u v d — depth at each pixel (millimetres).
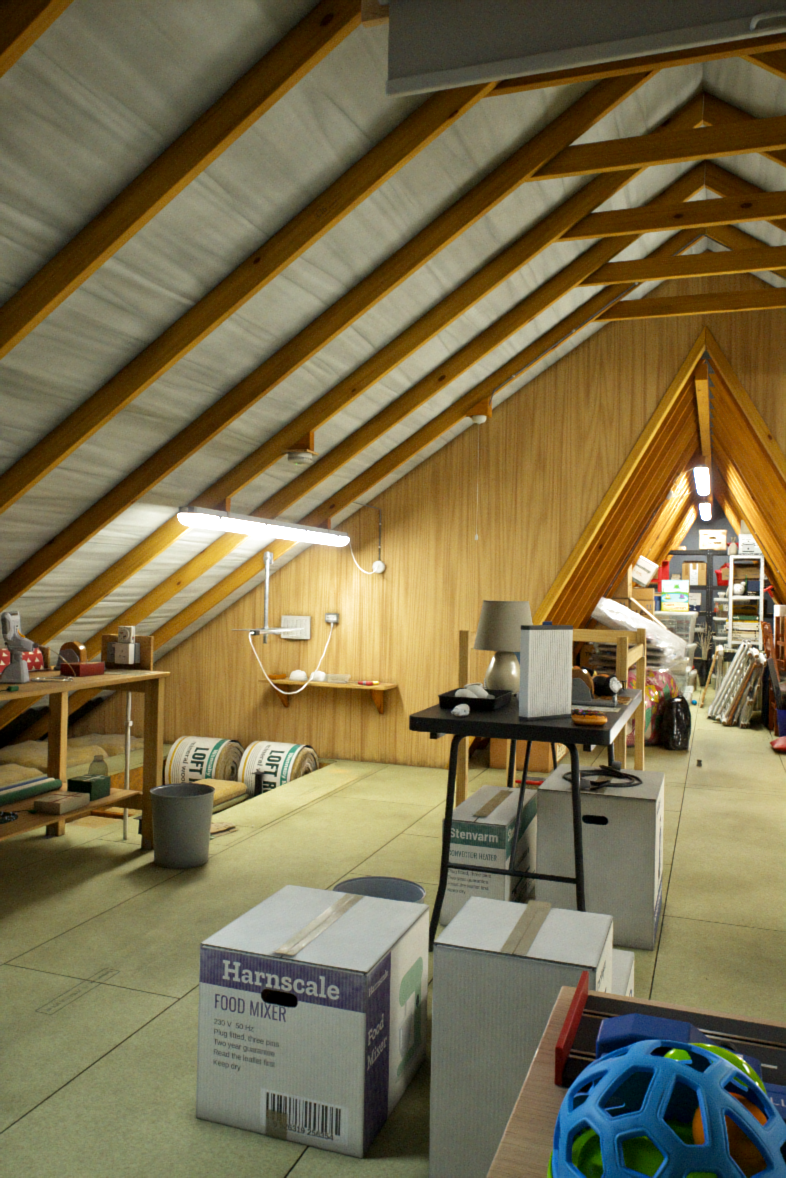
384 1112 1915
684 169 4167
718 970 2749
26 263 2429
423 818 4499
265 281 2937
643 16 1349
